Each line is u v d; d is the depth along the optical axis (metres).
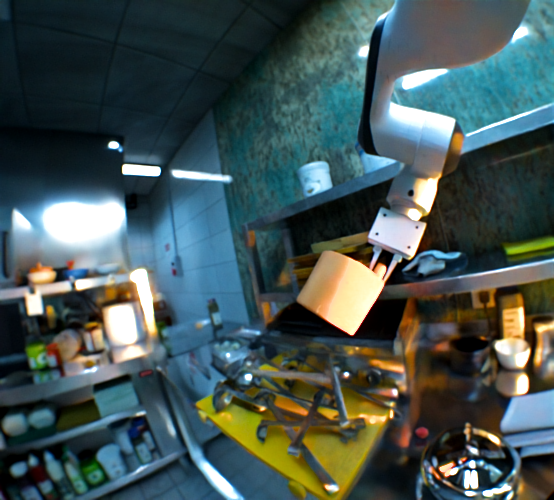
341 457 0.306
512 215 0.501
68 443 0.833
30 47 0.651
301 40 1.030
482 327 0.556
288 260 0.820
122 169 1.726
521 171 0.467
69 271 0.927
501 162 0.510
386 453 0.297
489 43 0.097
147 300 1.131
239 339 1.046
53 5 0.529
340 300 0.320
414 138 0.282
